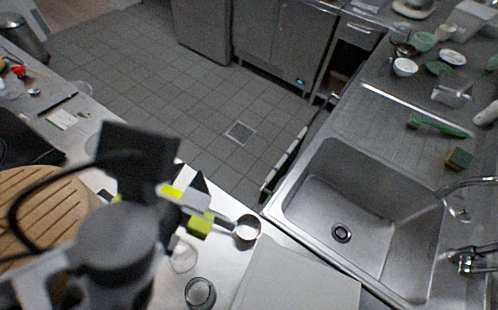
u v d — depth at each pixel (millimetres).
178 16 2492
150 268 234
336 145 1040
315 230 1074
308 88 2304
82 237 190
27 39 2229
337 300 522
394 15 1677
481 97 1248
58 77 1071
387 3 1772
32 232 444
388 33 1542
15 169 523
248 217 765
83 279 212
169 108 2232
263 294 517
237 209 802
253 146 2071
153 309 630
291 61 2159
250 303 505
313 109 2385
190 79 2478
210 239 741
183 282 670
